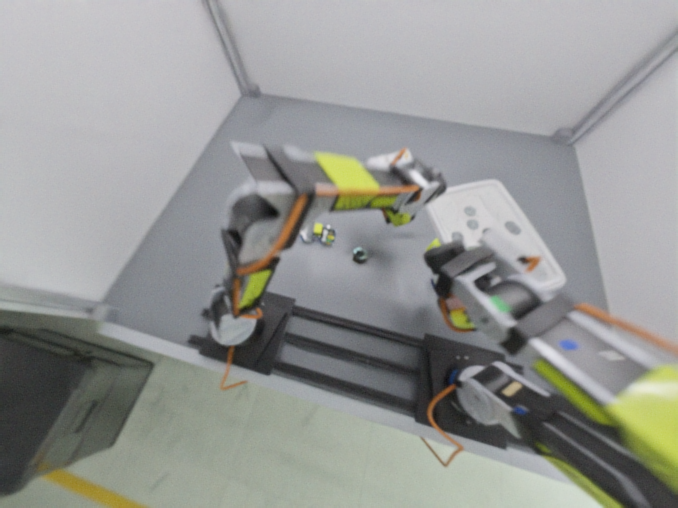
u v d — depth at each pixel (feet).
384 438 3.440
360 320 1.880
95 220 1.832
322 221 2.280
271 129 2.849
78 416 2.884
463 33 2.088
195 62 2.364
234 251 0.881
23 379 2.853
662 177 1.717
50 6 1.363
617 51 1.938
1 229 1.376
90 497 3.236
